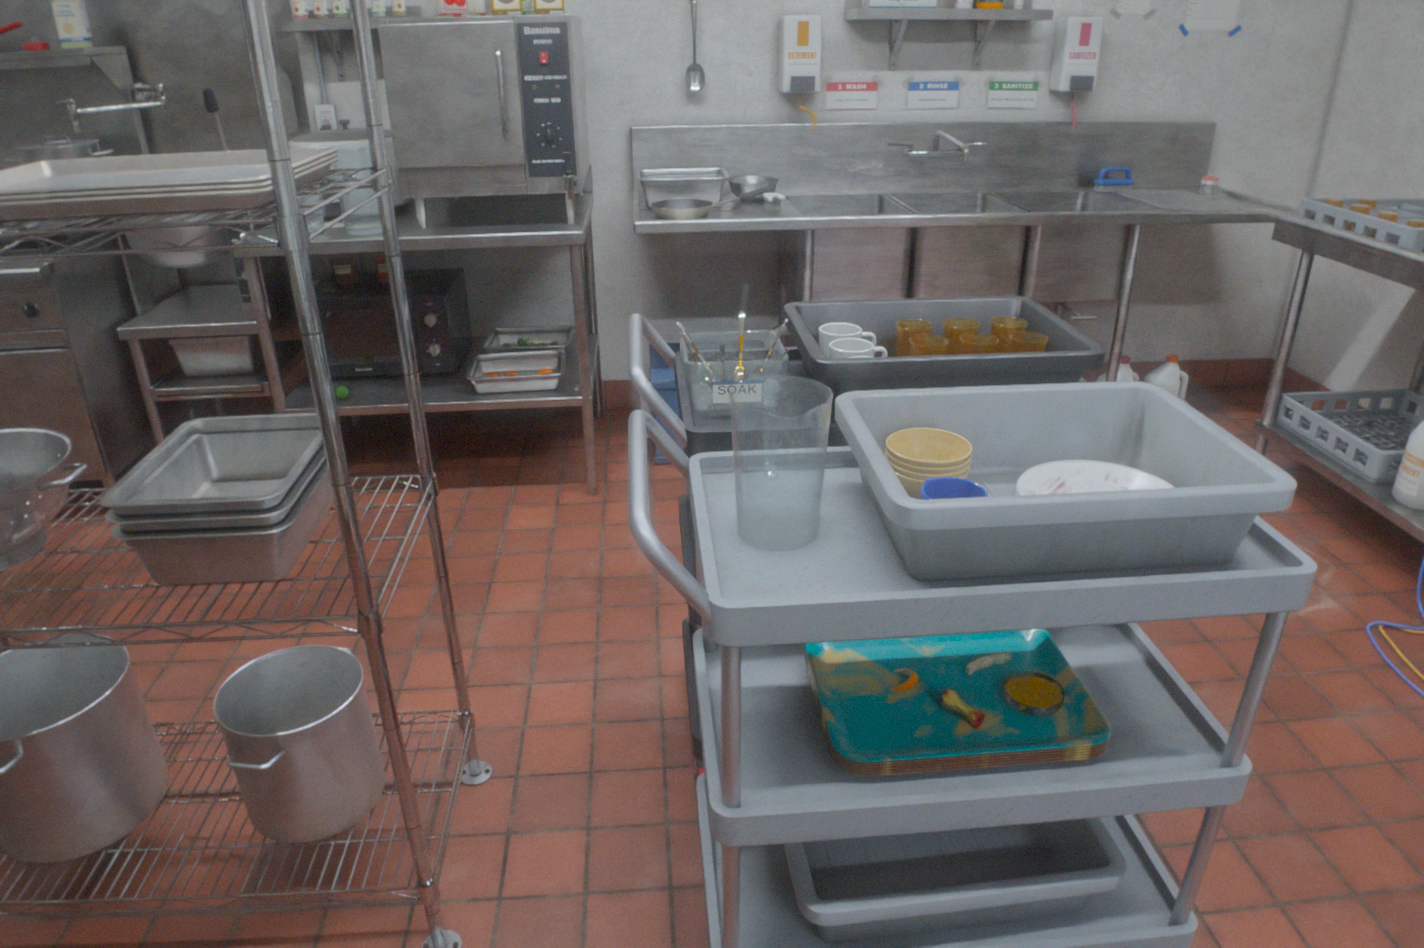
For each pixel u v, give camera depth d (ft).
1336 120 11.613
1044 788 4.026
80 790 4.972
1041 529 3.628
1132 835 5.149
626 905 5.500
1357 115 11.244
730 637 3.516
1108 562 3.756
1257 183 12.098
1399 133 10.598
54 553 4.747
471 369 10.133
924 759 4.137
